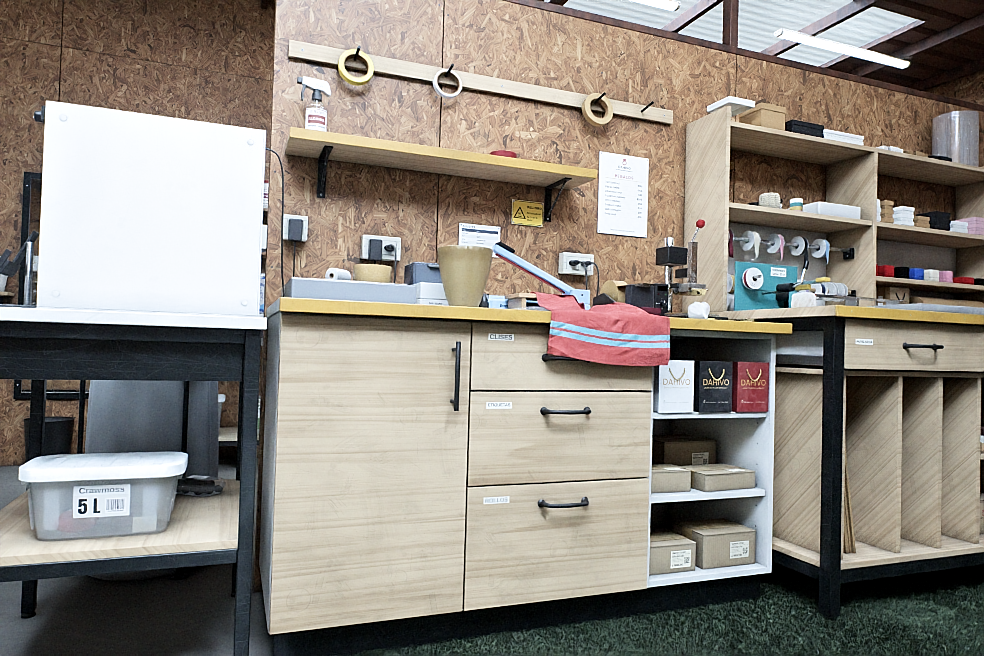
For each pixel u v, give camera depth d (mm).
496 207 2300
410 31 2198
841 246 2757
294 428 1526
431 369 1645
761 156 2723
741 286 2336
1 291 3744
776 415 2204
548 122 2376
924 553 2056
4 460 3809
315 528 1540
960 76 5072
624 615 1892
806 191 2808
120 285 1327
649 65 2533
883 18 4519
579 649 1683
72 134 1301
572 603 1833
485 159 2083
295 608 1522
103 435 2074
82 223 1305
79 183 1304
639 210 2502
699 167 2499
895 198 2997
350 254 2118
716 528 2078
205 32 4220
